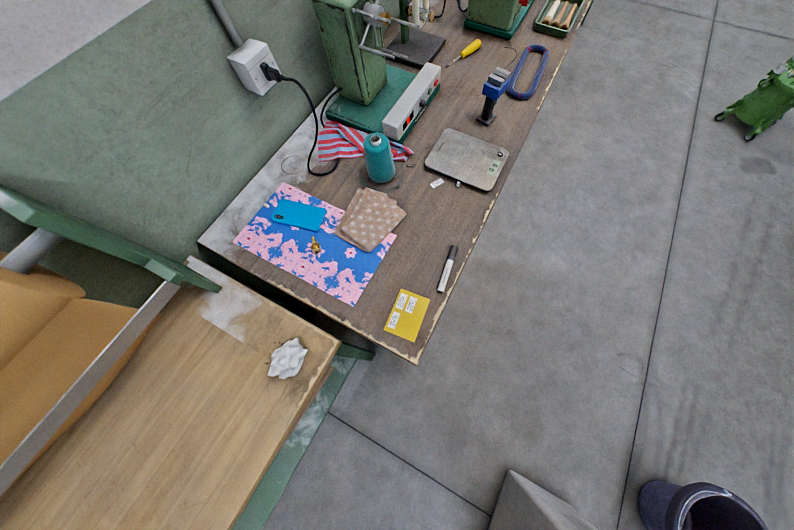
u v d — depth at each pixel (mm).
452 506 1242
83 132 500
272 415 635
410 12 971
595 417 1366
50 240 430
